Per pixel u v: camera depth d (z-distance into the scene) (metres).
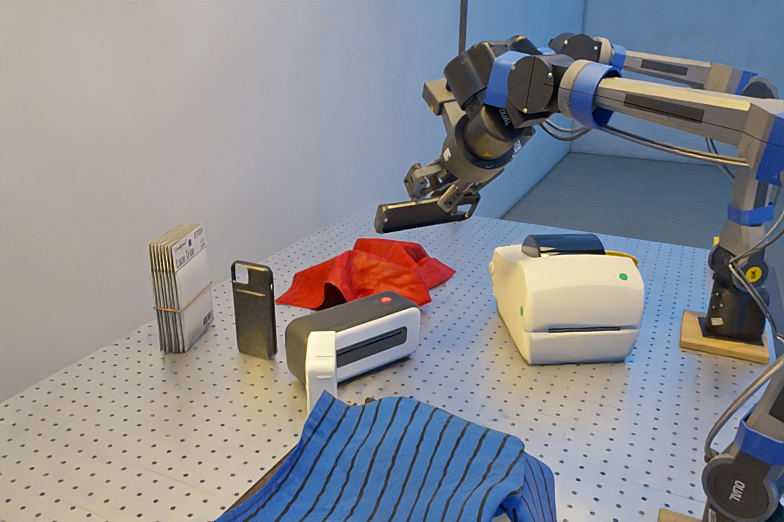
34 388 0.956
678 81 0.937
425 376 1.000
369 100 2.245
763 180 0.493
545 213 4.285
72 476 0.778
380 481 0.634
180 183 1.466
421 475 0.623
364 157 2.281
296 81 1.821
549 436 0.862
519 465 0.598
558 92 0.618
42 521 0.709
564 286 0.988
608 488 0.769
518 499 0.555
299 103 1.853
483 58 0.685
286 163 1.842
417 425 0.676
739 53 5.310
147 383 0.973
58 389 0.954
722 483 0.574
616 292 0.995
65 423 0.877
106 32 1.218
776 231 3.986
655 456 0.825
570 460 0.816
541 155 5.027
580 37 0.889
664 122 0.559
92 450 0.824
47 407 0.911
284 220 1.881
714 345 1.071
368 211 1.807
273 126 1.756
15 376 1.160
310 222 2.017
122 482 0.769
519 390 0.966
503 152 0.724
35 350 1.190
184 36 1.403
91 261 1.274
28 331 1.170
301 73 1.837
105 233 1.295
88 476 0.778
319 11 1.869
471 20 3.064
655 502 0.747
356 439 0.687
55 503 0.735
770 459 0.536
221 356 1.051
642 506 0.741
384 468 0.643
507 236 1.620
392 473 0.638
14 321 1.141
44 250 1.173
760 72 5.291
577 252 1.052
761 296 1.062
